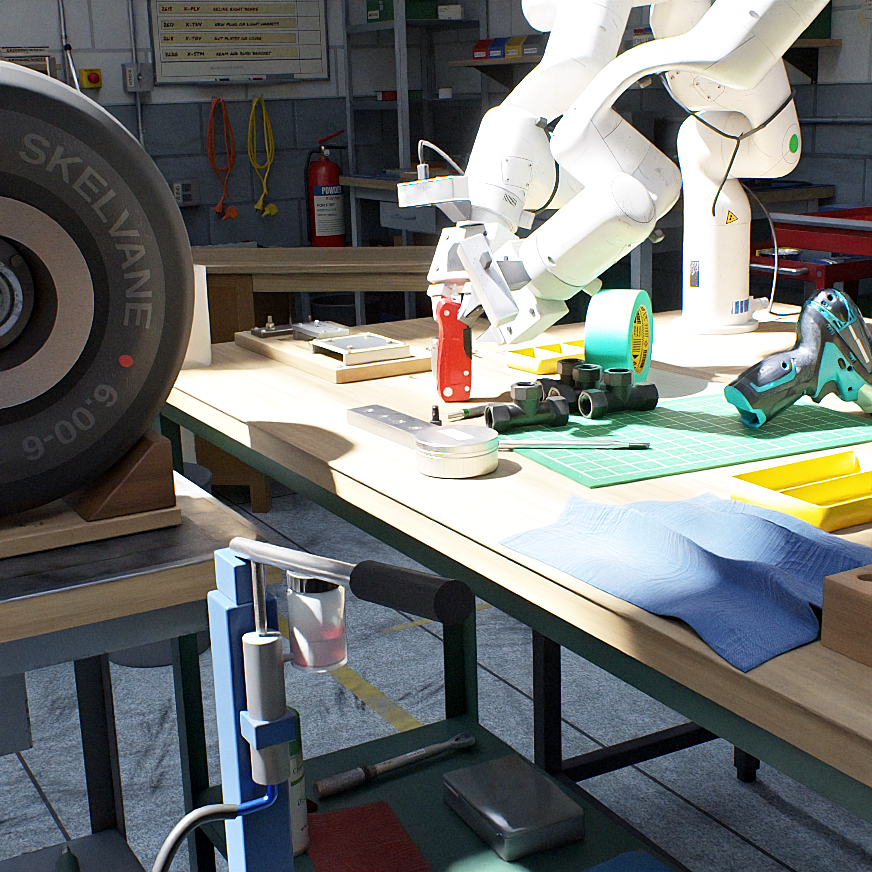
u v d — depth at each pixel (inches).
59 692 113.66
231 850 40.67
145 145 205.60
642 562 38.87
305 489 56.43
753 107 70.97
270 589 135.70
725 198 75.57
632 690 110.49
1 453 49.57
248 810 38.55
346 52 216.77
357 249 163.87
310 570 33.26
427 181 57.70
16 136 47.58
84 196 49.27
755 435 52.10
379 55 221.79
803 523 40.27
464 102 216.71
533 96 64.75
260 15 210.02
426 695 110.82
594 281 54.52
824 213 116.28
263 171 215.77
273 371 67.71
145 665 117.79
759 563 35.48
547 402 54.20
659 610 35.21
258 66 211.49
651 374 64.05
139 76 200.96
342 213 217.30
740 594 36.05
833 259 133.34
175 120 207.14
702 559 37.48
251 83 209.36
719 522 41.02
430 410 58.40
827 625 32.68
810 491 43.23
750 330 77.20
